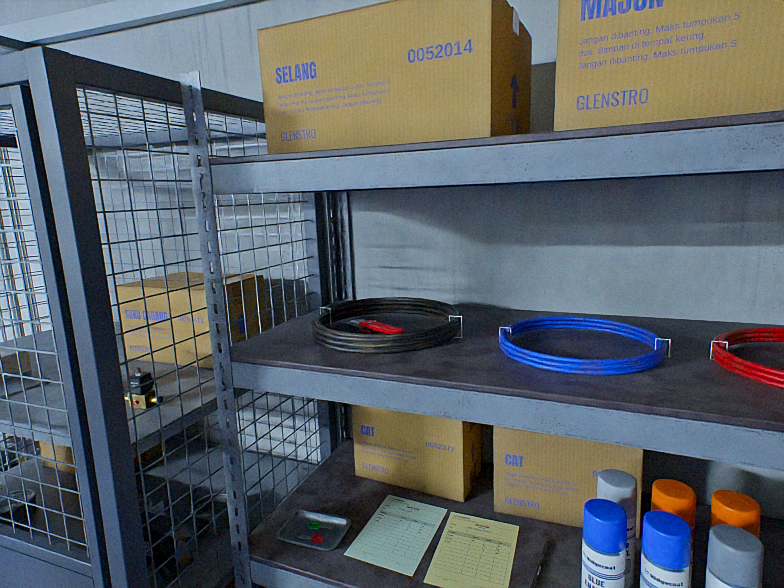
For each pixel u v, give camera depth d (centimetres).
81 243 73.7
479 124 73.9
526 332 100.4
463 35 72.6
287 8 129.8
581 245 112.7
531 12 107.9
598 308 113.8
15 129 74.9
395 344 89.1
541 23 107.5
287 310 148.3
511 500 108.8
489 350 90.0
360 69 80.4
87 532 85.5
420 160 71.4
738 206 100.1
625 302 111.4
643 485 117.5
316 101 85.0
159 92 85.8
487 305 123.9
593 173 62.9
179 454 160.9
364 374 82.0
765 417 61.8
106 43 155.6
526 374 77.9
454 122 75.5
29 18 166.0
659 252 106.9
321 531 106.3
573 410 69.6
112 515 82.0
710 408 64.5
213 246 89.0
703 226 103.0
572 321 100.2
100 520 85.2
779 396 67.5
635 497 85.8
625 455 99.0
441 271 126.9
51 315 80.7
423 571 94.4
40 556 92.5
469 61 72.9
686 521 82.1
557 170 64.5
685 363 80.5
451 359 86.0
